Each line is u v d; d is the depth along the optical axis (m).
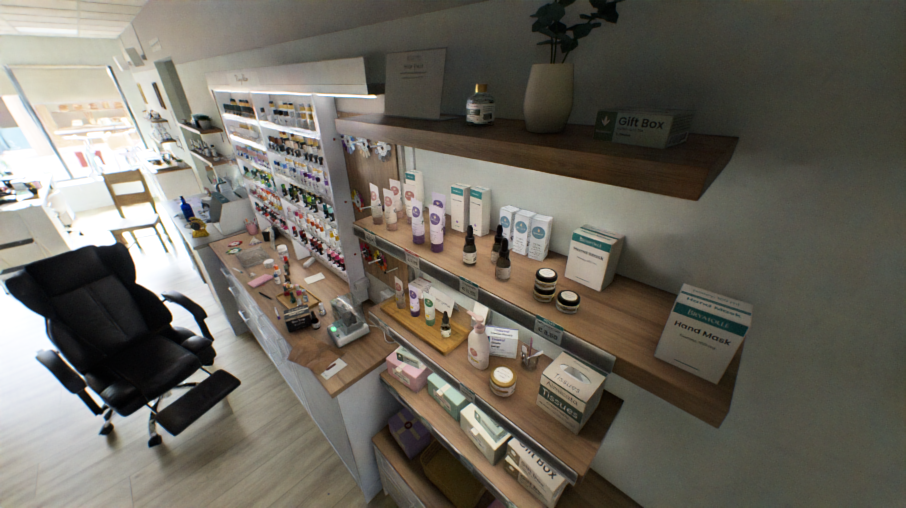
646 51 0.566
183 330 2.161
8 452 1.980
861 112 0.431
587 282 0.699
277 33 1.466
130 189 6.117
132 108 5.795
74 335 1.835
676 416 0.773
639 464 0.903
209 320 3.029
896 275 0.460
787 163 0.495
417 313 1.156
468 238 0.758
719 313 0.445
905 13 0.384
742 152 0.526
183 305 2.073
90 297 1.935
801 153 0.482
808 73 0.450
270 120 1.654
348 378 1.313
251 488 1.775
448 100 0.916
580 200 0.748
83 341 1.864
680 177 0.383
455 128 0.673
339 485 1.778
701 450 0.759
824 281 0.513
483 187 0.899
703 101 0.537
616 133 0.497
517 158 0.530
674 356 0.504
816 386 0.567
